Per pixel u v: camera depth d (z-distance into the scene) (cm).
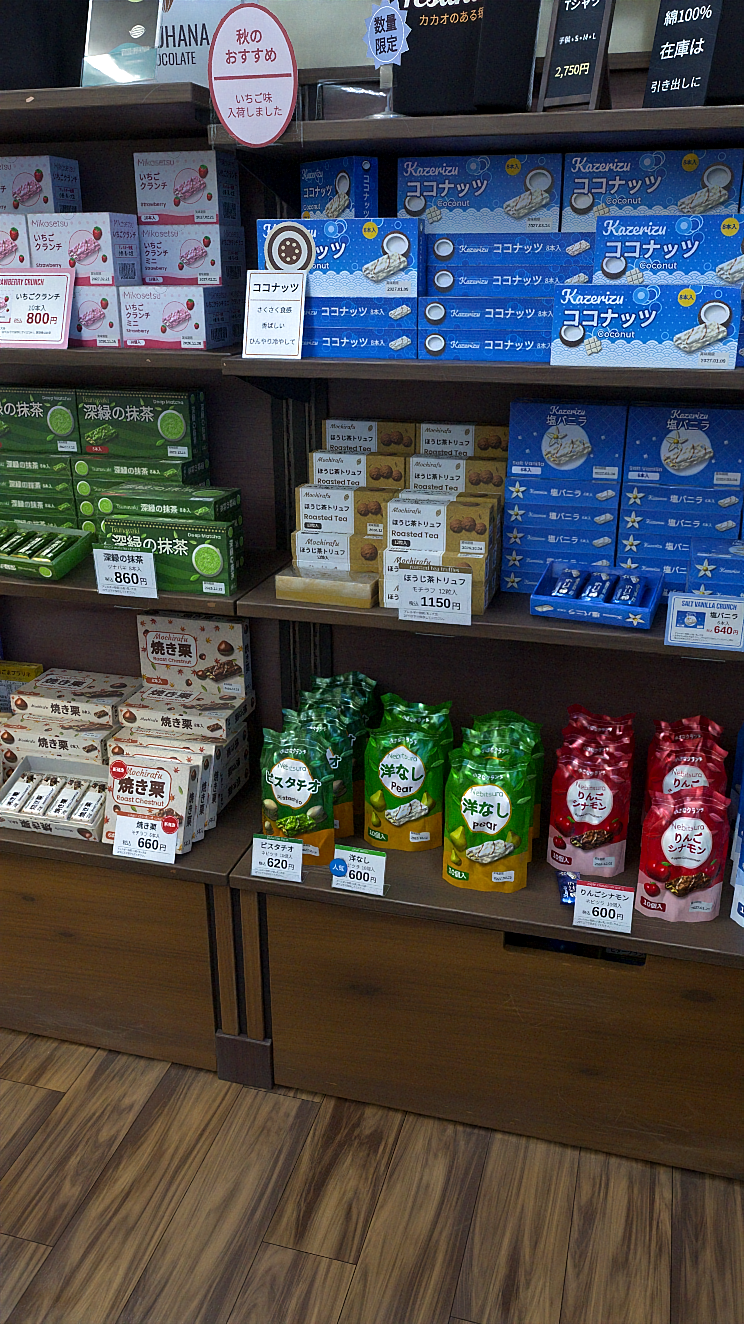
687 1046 164.7
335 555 170.0
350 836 185.7
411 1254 159.3
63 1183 171.6
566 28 132.6
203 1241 161.4
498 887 169.1
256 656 206.9
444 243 147.6
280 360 149.7
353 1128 182.5
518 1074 175.4
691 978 160.4
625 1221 164.8
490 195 149.2
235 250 174.2
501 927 163.2
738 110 123.8
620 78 156.7
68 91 140.9
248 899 177.8
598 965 164.3
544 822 190.3
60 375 197.6
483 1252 159.6
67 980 195.9
